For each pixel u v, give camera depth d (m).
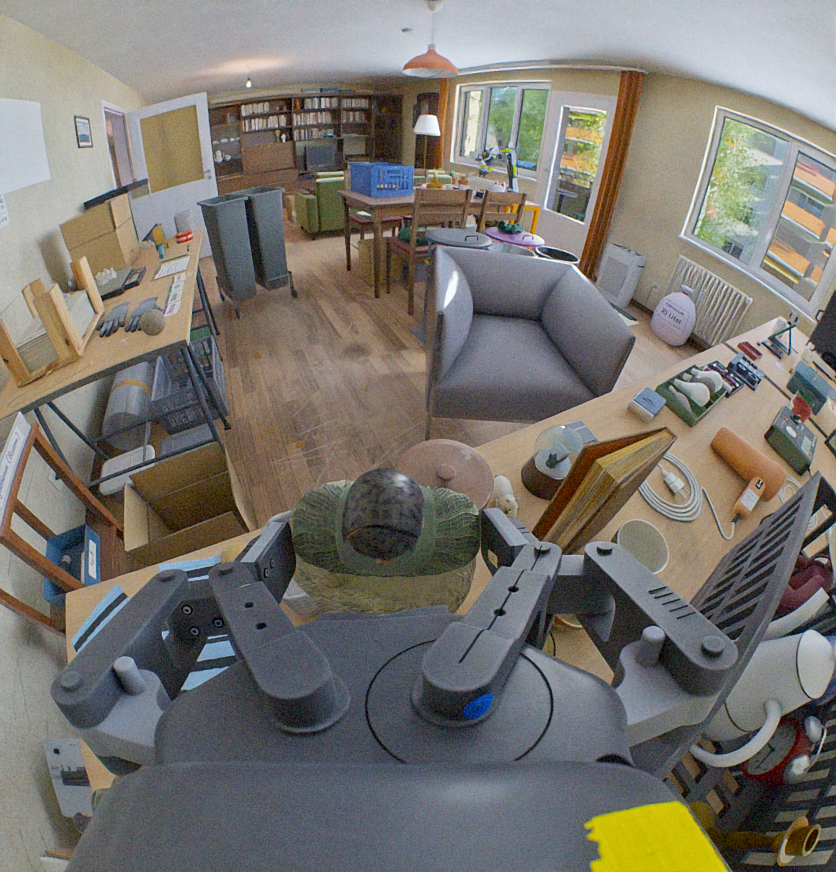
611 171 2.456
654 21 0.776
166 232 3.028
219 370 1.741
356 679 0.054
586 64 2.021
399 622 0.071
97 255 1.117
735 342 1.067
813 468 0.595
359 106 4.704
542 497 0.520
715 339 2.282
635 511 0.510
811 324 1.483
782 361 1.050
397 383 1.892
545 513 0.418
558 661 0.054
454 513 0.131
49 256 1.019
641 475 0.329
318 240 3.764
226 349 2.082
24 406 0.609
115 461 1.245
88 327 0.837
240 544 0.398
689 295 2.367
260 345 2.115
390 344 2.159
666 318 2.436
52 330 0.640
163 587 0.078
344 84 4.400
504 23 1.504
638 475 0.309
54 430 1.023
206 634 0.084
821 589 0.192
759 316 1.902
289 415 1.685
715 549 0.454
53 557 0.630
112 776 0.189
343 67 3.242
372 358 2.045
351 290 2.715
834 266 1.157
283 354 2.048
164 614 0.070
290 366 1.964
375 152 5.678
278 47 2.045
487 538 0.131
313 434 1.606
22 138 0.528
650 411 0.652
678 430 0.655
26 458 0.450
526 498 0.524
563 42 1.631
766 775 0.137
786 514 0.292
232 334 2.213
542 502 0.519
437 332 1.048
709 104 1.368
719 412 0.717
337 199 3.486
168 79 2.063
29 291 0.699
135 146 2.153
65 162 1.005
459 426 1.690
